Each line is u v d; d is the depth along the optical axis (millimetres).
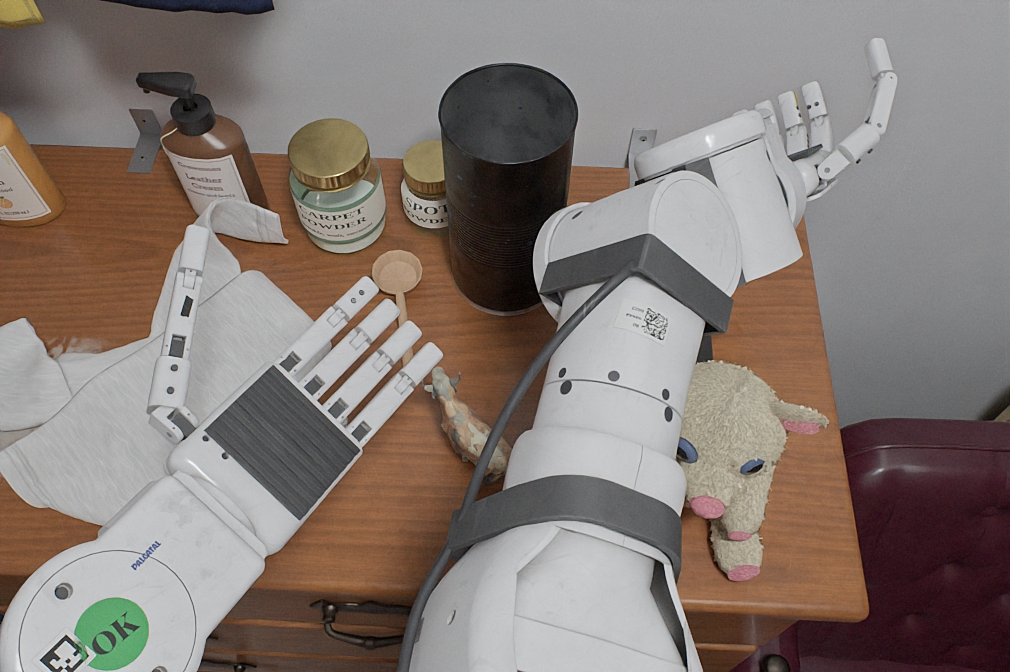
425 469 688
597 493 390
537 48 757
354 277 784
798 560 651
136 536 381
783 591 639
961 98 782
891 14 708
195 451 453
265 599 753
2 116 732
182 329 486
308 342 520
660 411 423
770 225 503
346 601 743
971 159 848
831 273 1026
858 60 751
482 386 727
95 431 682
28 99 842
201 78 807
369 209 755
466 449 644
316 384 517
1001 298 1052
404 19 737
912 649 1141
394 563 649
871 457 918
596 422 414
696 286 446
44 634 348
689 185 460
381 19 738
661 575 428
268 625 852
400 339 550
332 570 646
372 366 537
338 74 795
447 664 361
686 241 453
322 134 730
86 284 779
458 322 759
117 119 860
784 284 782
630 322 431
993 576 1004
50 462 674
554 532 389
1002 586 1017
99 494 652
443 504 673
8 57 796
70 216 819
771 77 772
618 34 740
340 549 654
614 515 386
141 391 692
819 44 738
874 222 940
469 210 651
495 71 646
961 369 1208
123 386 692
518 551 384
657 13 719
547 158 600
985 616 1071
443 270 788
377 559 651
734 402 574
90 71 806
